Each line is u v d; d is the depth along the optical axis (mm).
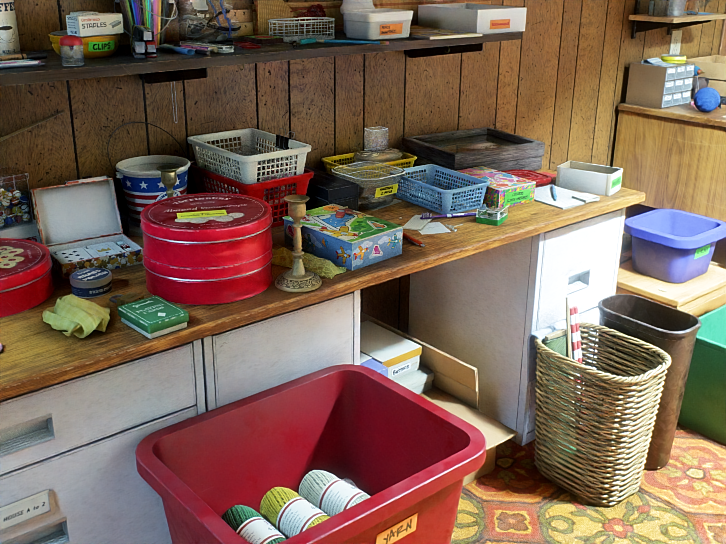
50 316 1377
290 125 2215
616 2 2974
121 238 1784
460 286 2307
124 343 1361
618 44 3051
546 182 2255
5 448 1316
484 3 2488
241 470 1570
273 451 1611
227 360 1534
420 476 1344
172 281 1502
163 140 1988
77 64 1514
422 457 1568
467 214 2019
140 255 1696
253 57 1711
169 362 1453
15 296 1456
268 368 1603
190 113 2014
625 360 2081
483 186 2062
